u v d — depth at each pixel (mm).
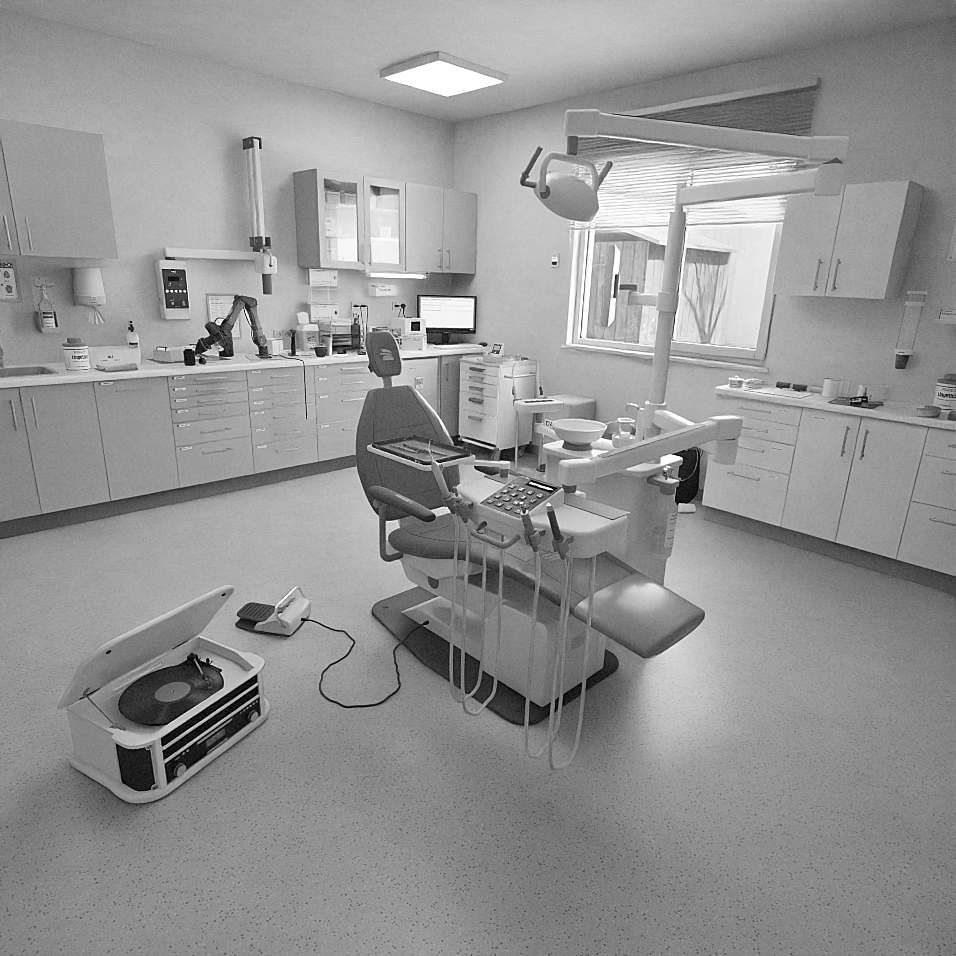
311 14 3334
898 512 3314
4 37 3420
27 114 3560
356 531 3799
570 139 1912
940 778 2018
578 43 3612
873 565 3502
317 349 4567
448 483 2951
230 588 2117
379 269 4998
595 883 1626
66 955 1414
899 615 3029
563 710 2277
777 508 3762
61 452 3575
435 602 2807
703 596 3149
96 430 3672
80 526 3735
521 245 5282
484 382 5119
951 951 1488
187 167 4182
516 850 1712
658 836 1771
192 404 4015
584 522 1635
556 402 3307
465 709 2000
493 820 1805
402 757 2029
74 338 3565
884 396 3528
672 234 2370
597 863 1682
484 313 5729
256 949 1440
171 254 4161
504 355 5499
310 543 3609
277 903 1546
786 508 3724
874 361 3613
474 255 5641
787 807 1885
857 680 2512
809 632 2851
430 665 2484
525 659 2266
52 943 1438
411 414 2881
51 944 1436
